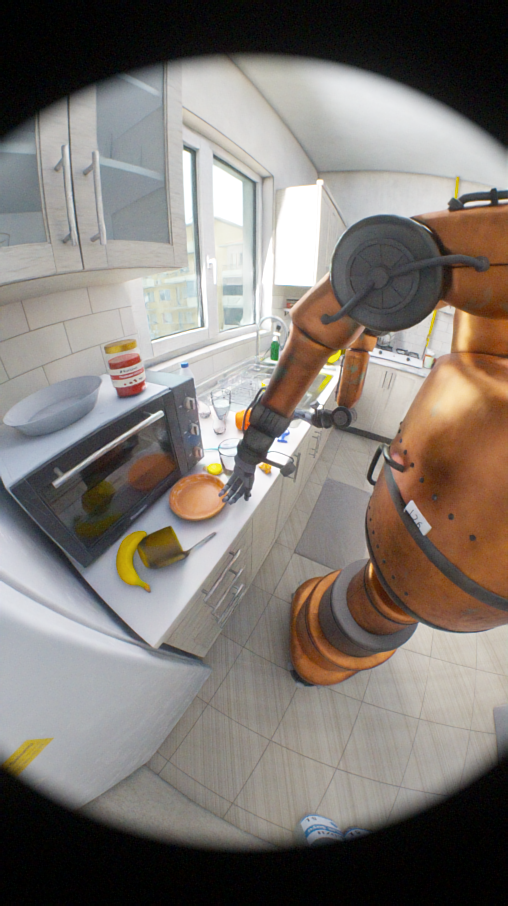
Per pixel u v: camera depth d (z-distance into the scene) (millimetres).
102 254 300
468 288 100
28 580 167
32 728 97
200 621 621
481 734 394
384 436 2229
